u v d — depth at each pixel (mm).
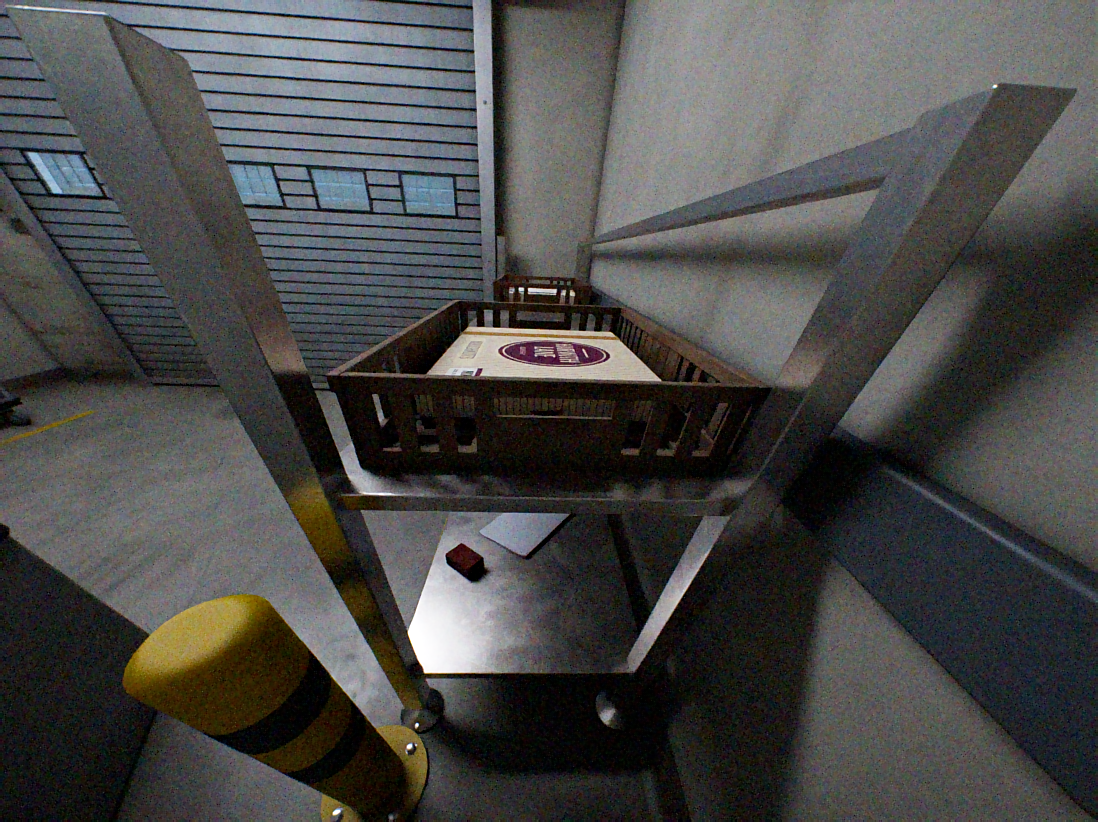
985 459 230
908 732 266
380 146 1656
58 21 144
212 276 205
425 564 1135
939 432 256
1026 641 189
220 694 268
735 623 486
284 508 1345
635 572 924
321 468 310
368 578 418
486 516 1001
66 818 538
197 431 1852
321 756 408
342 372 315
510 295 1513
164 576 1051
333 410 2164
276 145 1647
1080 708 170
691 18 750
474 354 569
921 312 272
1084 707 169
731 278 542
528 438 360
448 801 649
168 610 956
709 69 654
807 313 387
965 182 184
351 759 466
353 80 1519
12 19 144
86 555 1107
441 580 800
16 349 2161
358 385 313
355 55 1474
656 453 385
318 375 2394
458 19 1418
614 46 1510
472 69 1506
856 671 309
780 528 410
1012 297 221
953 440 248
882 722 285
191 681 252
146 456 1620
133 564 1085
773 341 439
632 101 1229
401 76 1515
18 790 491
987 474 228
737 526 361
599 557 883
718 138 606
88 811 571
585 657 660
